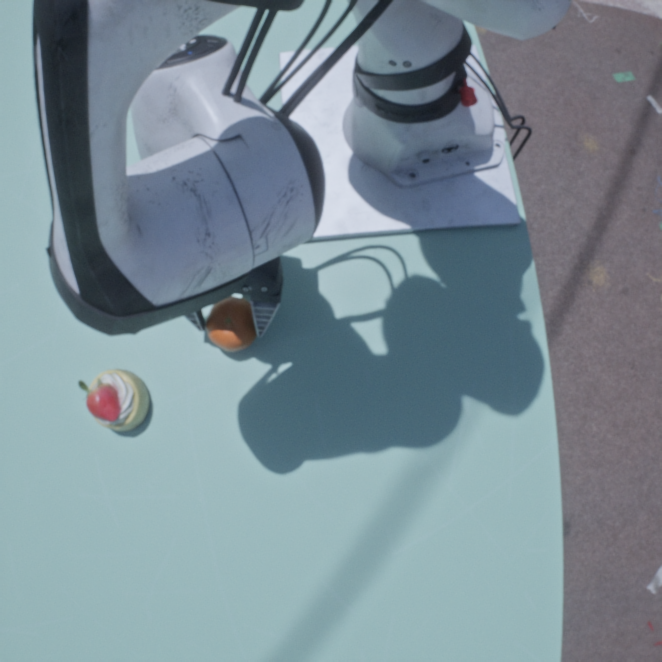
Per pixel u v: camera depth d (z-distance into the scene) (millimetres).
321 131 670
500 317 646
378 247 658
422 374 634
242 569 596
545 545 601
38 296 647
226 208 286
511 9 319
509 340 641
